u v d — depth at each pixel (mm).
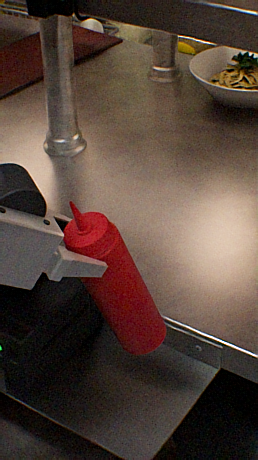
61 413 794
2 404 979
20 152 1174
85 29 1590
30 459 904
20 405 978
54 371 838
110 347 876
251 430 991
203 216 1021
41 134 1221
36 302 808
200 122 1245
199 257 948
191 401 805
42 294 818
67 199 1062
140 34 2178
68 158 1155
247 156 1151
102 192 1075
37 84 1382
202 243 972
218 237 982
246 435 984
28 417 960
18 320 785
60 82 1093
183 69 1425
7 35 1599
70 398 811
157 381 830
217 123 1241
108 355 865
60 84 1095
